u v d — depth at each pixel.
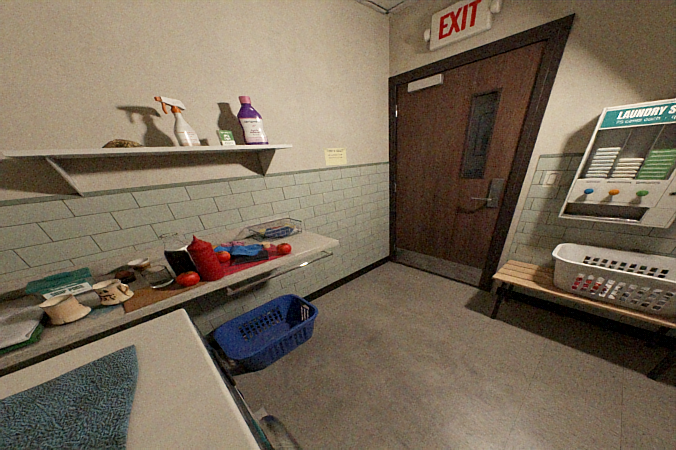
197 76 1.018
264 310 1.605
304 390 1.218
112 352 0.365
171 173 1.070
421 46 1.508
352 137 1.696
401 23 1.529
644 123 0.967
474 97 1.447
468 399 1.118
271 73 1.206
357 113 1.654
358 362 1.361
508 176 1.491
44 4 0.723
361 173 1.872
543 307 1.683
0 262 0.830
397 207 2.225
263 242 1.212
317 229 1.762
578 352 1.324
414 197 2.045
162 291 0.840
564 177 1.301
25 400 0.292
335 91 1.482
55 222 0.884
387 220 2.332
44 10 0.727
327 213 1.775
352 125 1.660
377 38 1.558
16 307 0.811
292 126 1.373
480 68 1.354
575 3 1.030
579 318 1.553
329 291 2.095
